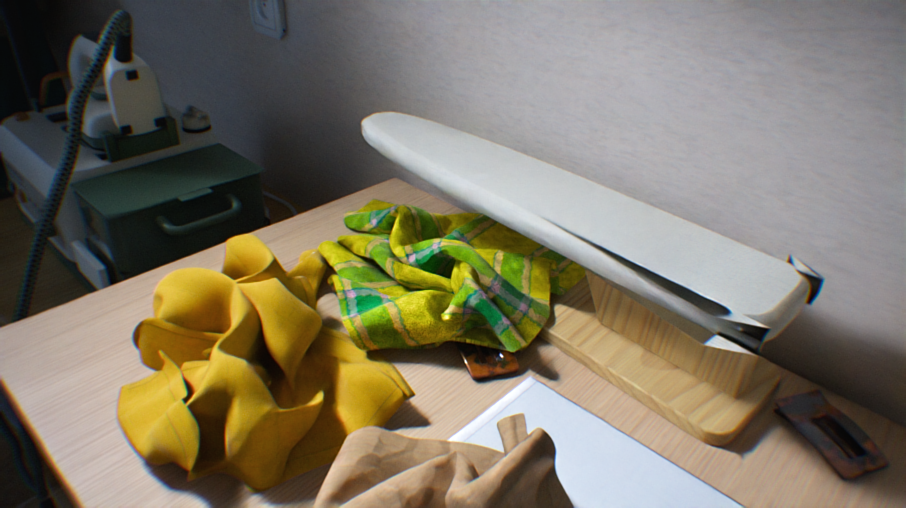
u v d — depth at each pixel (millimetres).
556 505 390
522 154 687
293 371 516
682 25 560
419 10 771
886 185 495
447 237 704
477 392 548
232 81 1149
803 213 545
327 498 431
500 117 742
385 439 482
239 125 1189
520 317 602
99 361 562
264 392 468
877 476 490
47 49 1583
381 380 517
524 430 413
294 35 967
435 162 661
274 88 1059
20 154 886
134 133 840
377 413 508
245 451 446
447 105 795
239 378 460
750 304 473
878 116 483
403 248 657
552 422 520
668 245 539
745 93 544
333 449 490
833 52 488
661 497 464
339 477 446
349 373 517
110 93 801
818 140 517
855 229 521
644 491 468
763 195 563
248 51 1075
